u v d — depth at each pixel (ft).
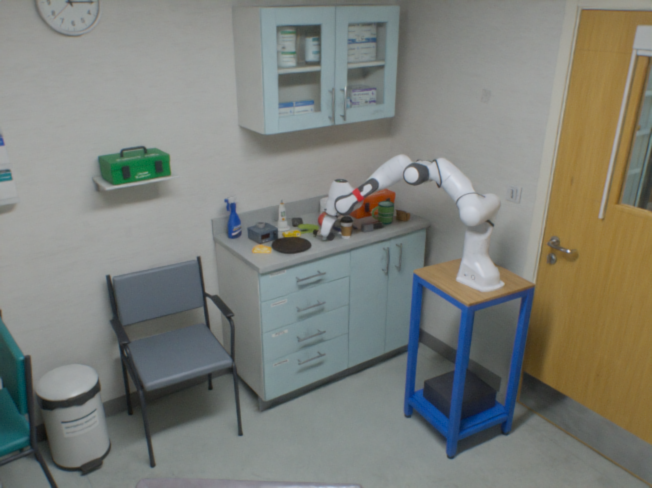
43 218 8.734
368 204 11.083
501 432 10.119
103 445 9.496
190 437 10.018
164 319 10.476
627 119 7.966
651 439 8.797
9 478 9.178
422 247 11.256
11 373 7.627
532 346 10.240
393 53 10.154
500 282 8.885
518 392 10.762
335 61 9.559
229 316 9.415
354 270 10.451
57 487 8.176
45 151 8.435
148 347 9.672
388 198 11.298
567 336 9.593
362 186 9.280
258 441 9.929
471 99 10.048
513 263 10.142
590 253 8.897
